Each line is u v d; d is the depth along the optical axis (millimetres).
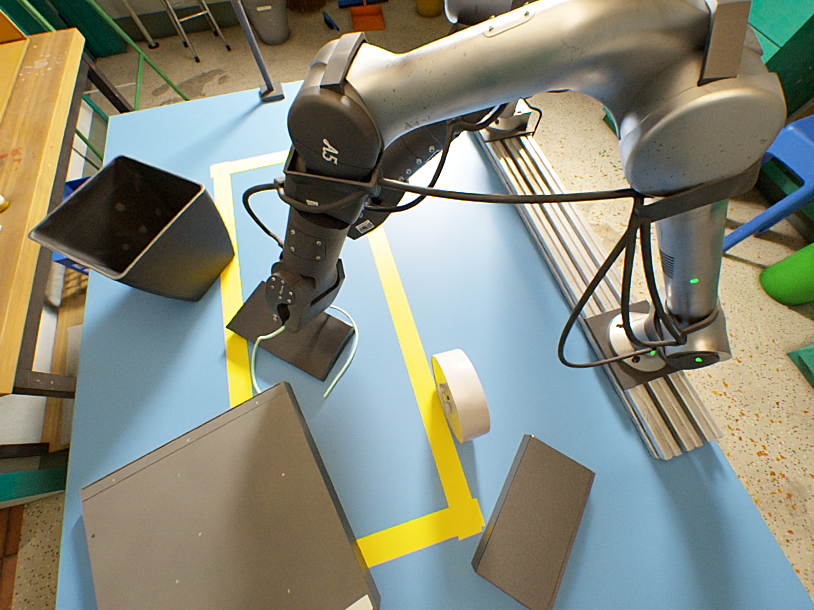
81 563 398
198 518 395
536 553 388
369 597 366
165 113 743
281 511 399
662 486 444
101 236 480
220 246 525
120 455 450
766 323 1326
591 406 487
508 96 165
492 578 378
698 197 178
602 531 422
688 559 410
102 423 466
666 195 184
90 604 382
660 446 438
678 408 459
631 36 138
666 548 415
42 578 946
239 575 372
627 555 411
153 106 1822
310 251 307
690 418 461
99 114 1629
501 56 149
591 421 478
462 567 404
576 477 423
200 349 514
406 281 570
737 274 1422
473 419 365
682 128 145
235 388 490
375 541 414
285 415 446
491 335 531
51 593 932
